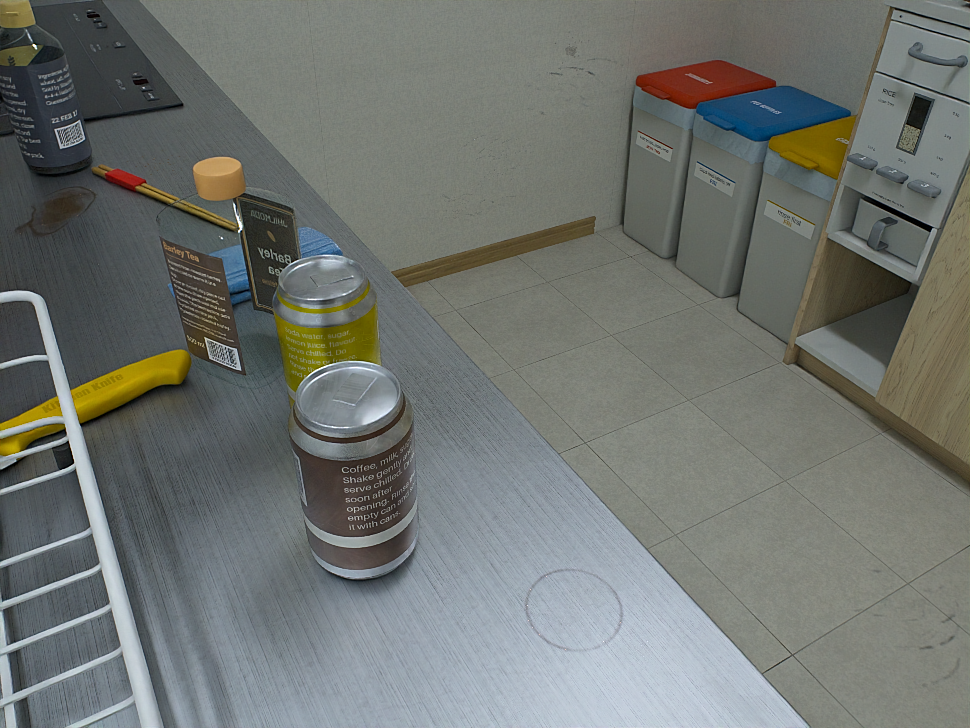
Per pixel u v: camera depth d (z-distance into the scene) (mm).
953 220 1540
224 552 490
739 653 441
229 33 1718
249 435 573
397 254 2246
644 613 460
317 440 406
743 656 440
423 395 610
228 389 613
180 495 527
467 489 534
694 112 2166
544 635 448
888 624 1448
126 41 1285
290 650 438
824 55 2188
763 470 1750
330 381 433
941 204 1554
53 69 843
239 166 549
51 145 876
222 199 547
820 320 2010
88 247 779
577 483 540
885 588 1510
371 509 431
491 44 2045
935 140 1527
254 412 592
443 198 2224
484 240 2378
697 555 1564
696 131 2154
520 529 508
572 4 2102
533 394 1942
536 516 517
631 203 2498
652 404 1919
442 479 541
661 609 463
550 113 2253
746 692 423
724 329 2170
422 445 567
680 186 2306
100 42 1279
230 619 453
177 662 432
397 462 424
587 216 2538
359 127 1984
